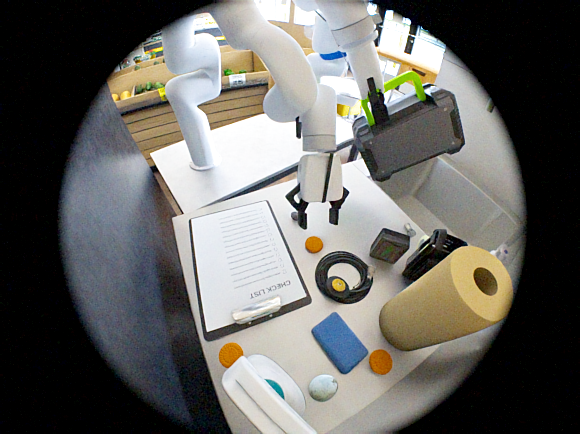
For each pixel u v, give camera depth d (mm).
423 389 240
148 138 1704
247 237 513
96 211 285
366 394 324
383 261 492
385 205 611
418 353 366
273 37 290
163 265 520
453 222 836
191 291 427
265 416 116
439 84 770
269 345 371
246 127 965
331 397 299
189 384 363
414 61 1789
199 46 472
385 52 1918
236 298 419
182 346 422
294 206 449
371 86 349
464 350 265
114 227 330
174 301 495
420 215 912
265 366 235
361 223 563
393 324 346
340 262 482
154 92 1436
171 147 846
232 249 490
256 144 874
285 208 585
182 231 521
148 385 235
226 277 446
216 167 767
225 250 488
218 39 4708
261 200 601
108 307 234
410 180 884
